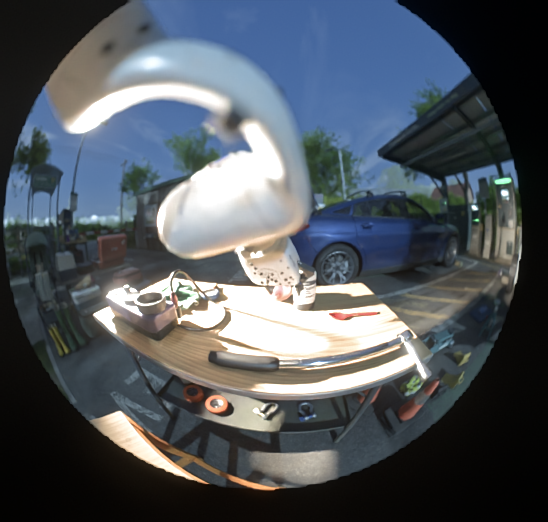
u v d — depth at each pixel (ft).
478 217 4.085
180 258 14.094
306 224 6.895
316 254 6.585
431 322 2.397
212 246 0.410
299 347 0.900
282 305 1.543
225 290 1.954
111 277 7.192
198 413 1.010
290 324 1.198
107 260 4.759
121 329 0.822
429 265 6.617
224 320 1.264
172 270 10.254
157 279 8.221
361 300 1.395
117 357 1.938
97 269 4.520
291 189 0.273
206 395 1.401
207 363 0.738
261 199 0.326
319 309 1.385
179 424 0.908
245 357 0.726
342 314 1.203
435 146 6.539
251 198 0.329
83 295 2.622
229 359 0.711
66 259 2.618
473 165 3.975
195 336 1.006
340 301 1.470
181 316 1.195
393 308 4.068
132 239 21.185
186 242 0.399
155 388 1.591
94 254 12.736
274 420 1.010
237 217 0.348
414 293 4.442
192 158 42.671
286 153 0.219
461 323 1.324
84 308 2.499
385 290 5.556
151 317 0.852
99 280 6.236
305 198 0.318
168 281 2.139
